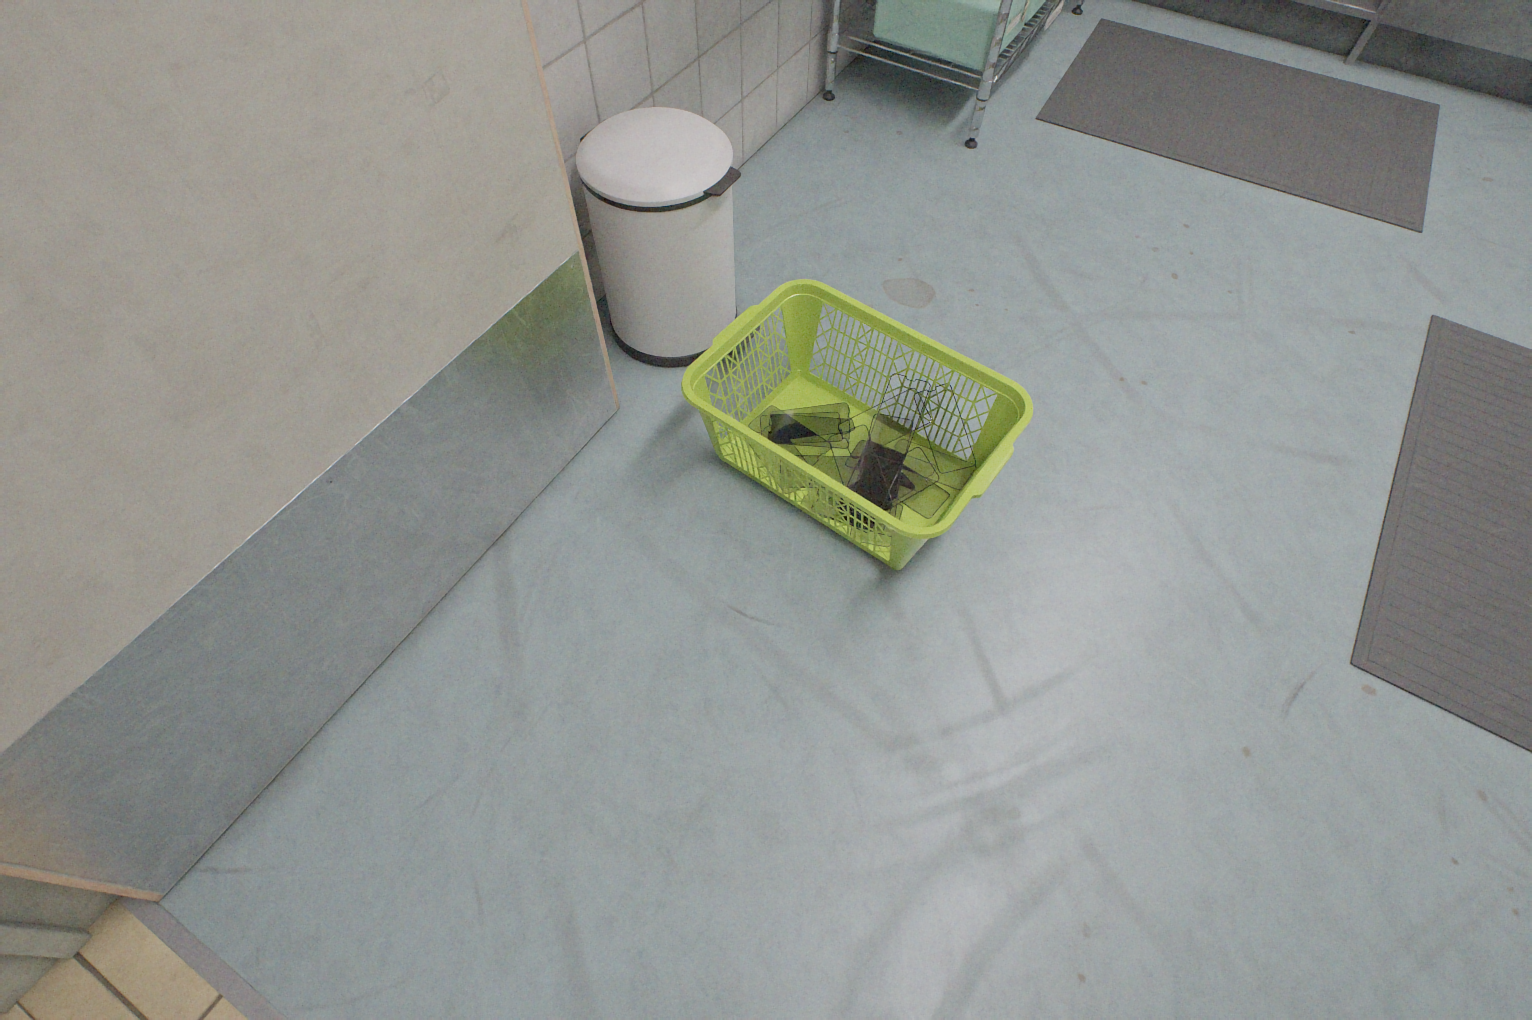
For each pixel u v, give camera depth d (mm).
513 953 931
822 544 1250
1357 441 1383
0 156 518
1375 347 1513
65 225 566
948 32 1719
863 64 2065
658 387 1428
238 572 832
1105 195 1767
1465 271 1641
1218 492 1318
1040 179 1797
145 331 645
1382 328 1543
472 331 980
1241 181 1804
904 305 1558
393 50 724
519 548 1237
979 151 1854
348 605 1004
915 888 976
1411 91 2033
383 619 1078
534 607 1181
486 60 817
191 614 805
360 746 1062
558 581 1206
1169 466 1346
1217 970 932
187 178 621
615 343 1488
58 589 677
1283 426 1400
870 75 2035
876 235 1677
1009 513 1288
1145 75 2048
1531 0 1825
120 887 886
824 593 1201
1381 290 1605
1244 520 1287
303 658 976
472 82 815
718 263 1314
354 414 875
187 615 801
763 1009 904
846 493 1071
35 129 527
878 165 1817
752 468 1270
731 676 1125
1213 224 1715
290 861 982
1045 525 1276
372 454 924
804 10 1740
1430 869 997
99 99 550
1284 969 934
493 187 904
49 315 582
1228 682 1132
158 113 585
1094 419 1402
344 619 1010
